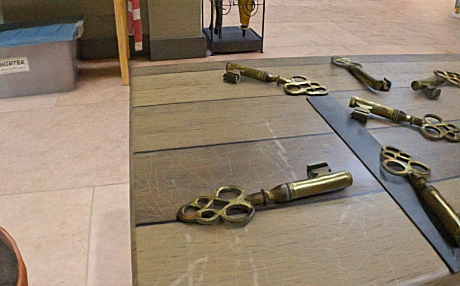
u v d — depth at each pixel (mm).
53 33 1615
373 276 252
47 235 957
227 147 394
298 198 326
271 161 373
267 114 457
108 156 1285
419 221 295
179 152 385
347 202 321
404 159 367
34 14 1940
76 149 1319
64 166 1229
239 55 2187
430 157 381
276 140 407
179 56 2109
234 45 2179
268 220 302
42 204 1062
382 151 374
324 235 288
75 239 951
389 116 443
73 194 1107
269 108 471
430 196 303
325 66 605
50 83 1717
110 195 1109
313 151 389
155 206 314
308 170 349
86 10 1999
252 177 351
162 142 400
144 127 427
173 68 585
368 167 361
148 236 285
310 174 350
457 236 262
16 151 1300
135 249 274
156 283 247
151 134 414
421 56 676
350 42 2488
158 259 266
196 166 364
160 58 2091
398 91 528
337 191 334
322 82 547
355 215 307
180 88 520
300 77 540
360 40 2543
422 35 2778
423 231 285
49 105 1622
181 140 404
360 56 656
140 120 441
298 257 269
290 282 250
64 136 1395
